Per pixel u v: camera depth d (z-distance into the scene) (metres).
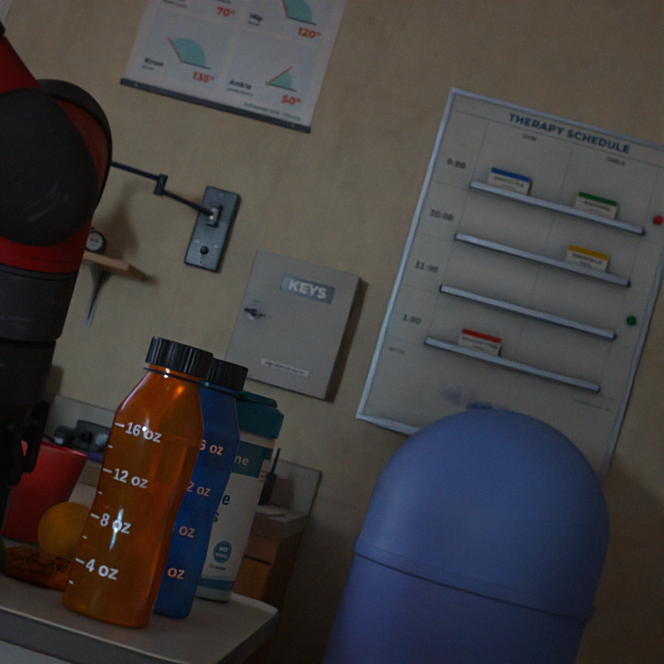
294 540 3.593
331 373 3.756
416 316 3.815
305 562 3.802
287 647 3.788
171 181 3.896
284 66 3.898
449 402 3.794
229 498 1.559
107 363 3.871
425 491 2.985
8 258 1.140
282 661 3.786
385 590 2.985
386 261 3.847
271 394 3.839
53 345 1.192
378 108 3.878
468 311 3.808
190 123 3.905
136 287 3.881
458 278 3.816
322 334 3.764
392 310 3.818
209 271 3.873
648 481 3.764
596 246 3.801
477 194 3.829
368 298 3.842
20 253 1.138
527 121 3.835
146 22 3.930
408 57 3.883
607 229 3.802
